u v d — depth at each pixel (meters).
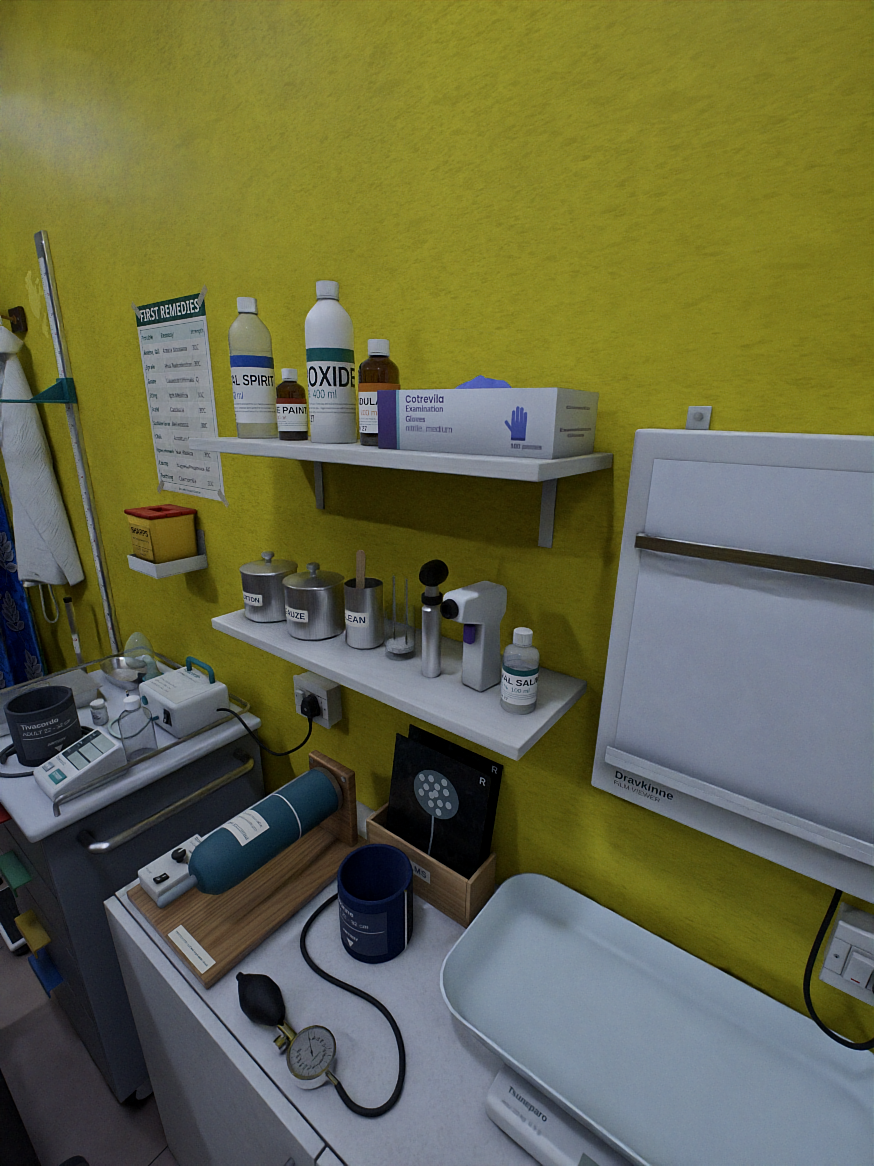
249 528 1.146
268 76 0.818
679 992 0.708
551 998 0.699
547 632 0.758
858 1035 0.629
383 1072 0.667
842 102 0.448
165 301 1.131
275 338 0.952
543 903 0.830
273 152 0.849
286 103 0.809
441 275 0.722
